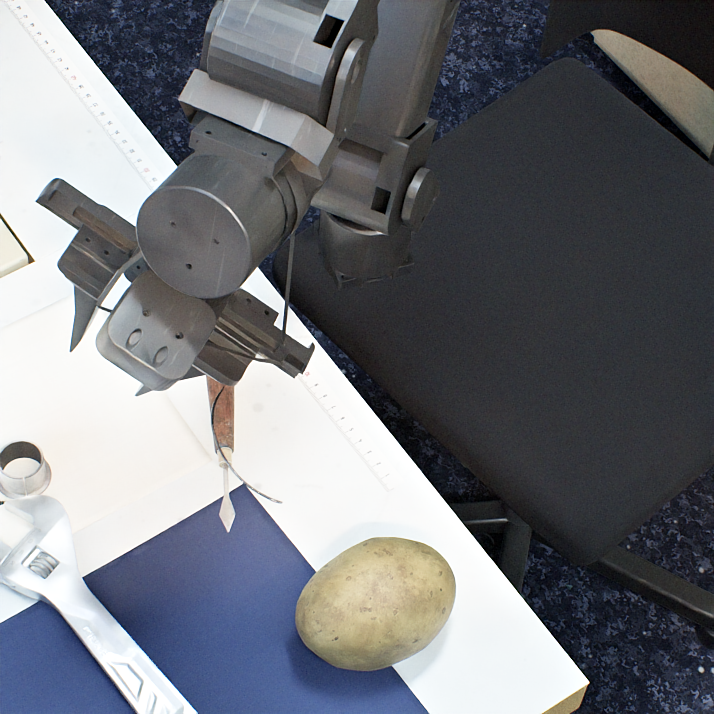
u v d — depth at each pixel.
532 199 1.741
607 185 1.755
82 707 1.111
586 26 1.884
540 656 1.146
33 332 1.254
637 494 1.579
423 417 1.637
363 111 1.167
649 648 2.031
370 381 2.198
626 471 1.586
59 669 1.123
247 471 1.206
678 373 1.644
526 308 1.673
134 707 1.105
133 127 1.356
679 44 1.813
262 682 1.126
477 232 1.716
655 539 2.105
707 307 1.684
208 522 1.182
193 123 0.987
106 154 1.341
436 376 1.629
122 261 1.044
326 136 0.950
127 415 1.223
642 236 1.724
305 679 1.128
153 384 0.980
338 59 0.936
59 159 1.336
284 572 1.166
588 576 2.075
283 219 0.954
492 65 2.480
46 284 1.277
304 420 1.229
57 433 1.213
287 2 0.931
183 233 0.932
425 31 1.136
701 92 2.278
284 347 1.066
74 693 1.116
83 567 1.162
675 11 1.786
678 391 1.633
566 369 1.639
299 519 1.189
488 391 1.622
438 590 1.103
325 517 1.191
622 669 2.016
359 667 1.105
